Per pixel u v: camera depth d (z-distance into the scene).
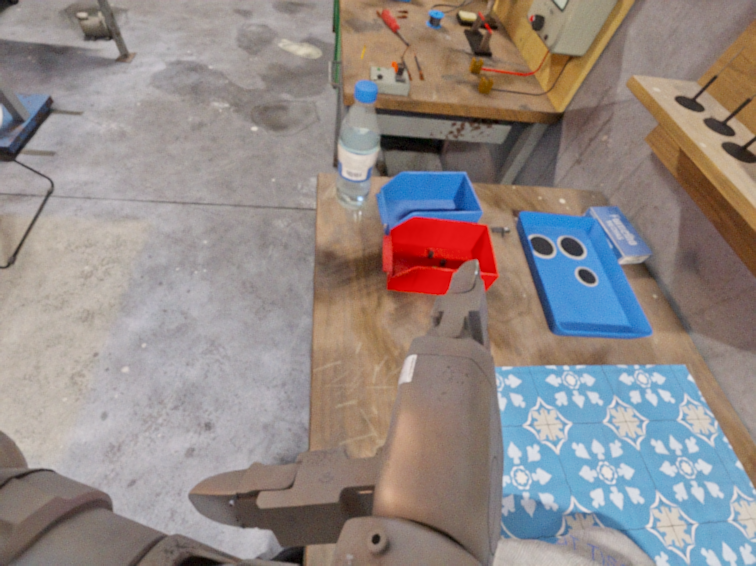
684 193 0.641
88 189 1.697
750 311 0.539
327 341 0.522
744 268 0.548
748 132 0.524
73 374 1.229
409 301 0.580
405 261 0.620
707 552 0.431
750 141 0.470
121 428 1.157
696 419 0.528
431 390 0.136
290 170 1.958
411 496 0.114
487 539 0.115
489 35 1.059
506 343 0.559
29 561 0.095
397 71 0.875
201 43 2.601
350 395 0.482
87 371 1.241
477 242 0.627
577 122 0.913
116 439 1.138
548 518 0.429
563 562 0.361
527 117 0.961
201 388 1.259
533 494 0.442
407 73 0.918
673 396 0.544
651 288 0.666
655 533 0.435
